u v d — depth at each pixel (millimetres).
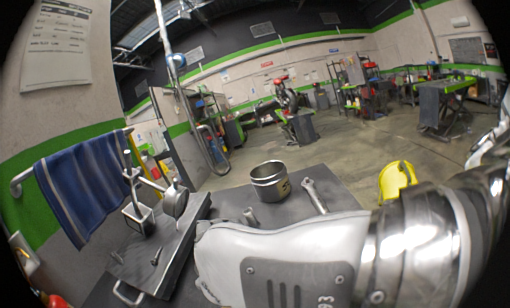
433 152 964
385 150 1594
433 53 1764
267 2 4866
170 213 195
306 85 6112
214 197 442
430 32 1404
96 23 228
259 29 5402
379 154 1587
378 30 4214
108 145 292
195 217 289
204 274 53
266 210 316
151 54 5897
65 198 129
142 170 245
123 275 130
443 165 716
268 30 5391
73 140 215
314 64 5765
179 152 2309
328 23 4945
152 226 275
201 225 89
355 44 5144
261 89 6323
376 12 3529
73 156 174
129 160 204
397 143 1579
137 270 148
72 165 166
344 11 4554
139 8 2505
